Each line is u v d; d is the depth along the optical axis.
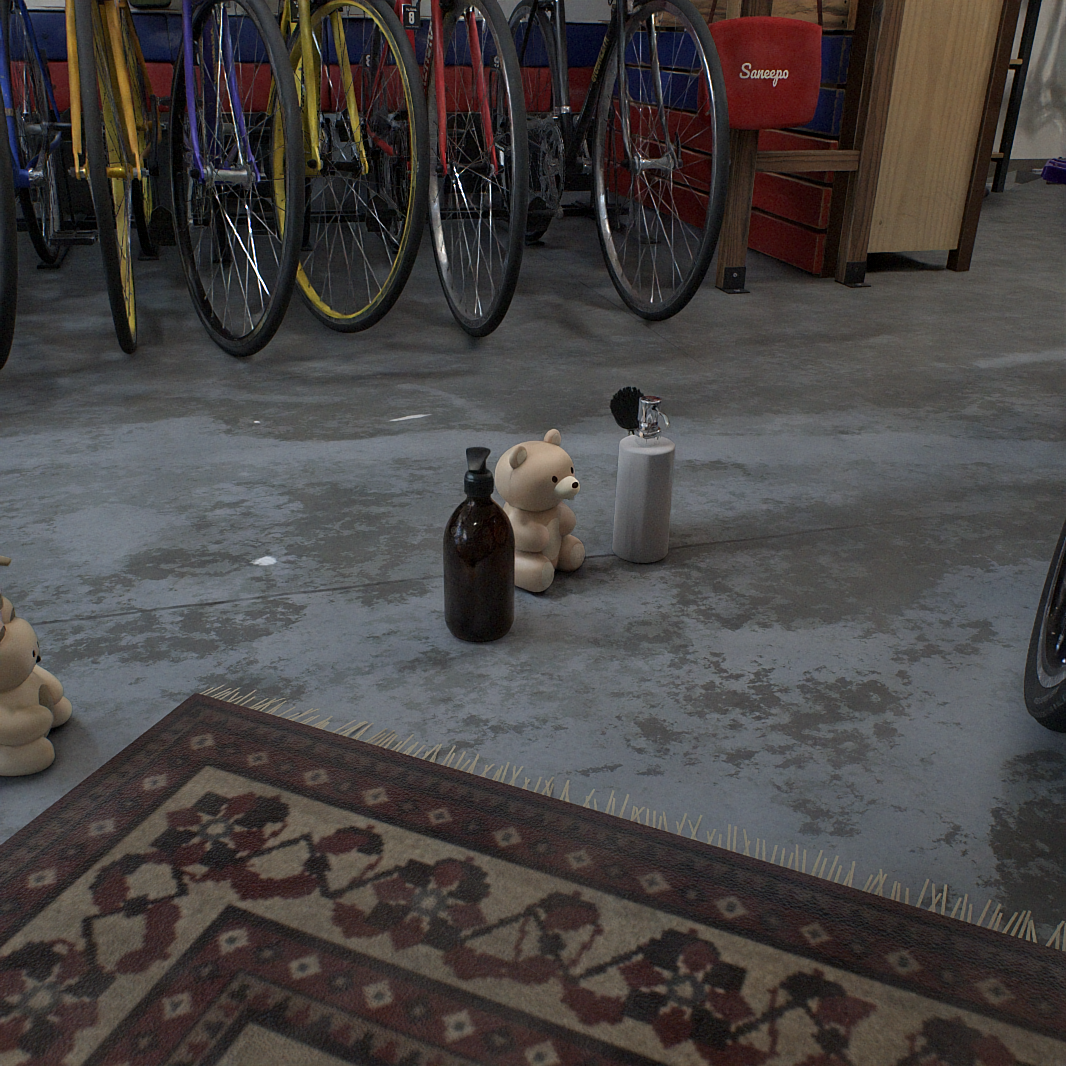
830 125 2.655
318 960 0.728
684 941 0.749
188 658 1.078
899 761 0.948
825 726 0.994
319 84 2.378
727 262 2.629
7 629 0.885
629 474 1.248
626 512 1.269
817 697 1.037
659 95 2.281
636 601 1.204
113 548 1.298
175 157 2.174
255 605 1.178
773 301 2.565
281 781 0.898
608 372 2.006
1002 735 0.987
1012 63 4.220
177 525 1.361
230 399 1.818
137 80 2.999
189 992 0.702
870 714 1.013
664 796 0.898
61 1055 0.657
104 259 1.723
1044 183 4.576
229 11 3.597
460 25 3.828
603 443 1.662
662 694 1.036
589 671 1.071
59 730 0.965
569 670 1.072
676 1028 0.684
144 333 2.189
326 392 1.863
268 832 0.842
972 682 1.067
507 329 2.277
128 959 0.725
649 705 1.019
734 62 2.380
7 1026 0.675
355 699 1.018
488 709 1.008
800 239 2.848
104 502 1.421
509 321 2.339
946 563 1.307
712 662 1.091
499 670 1.069
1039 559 1.322
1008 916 0.783
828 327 2.348
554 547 1.228
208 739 0.949
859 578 1.266
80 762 0.924
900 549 1.340
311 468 1.544
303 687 1.035
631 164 2.233
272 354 2.070
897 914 0.776
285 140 1.703
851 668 1.086
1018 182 4.733
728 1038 0.678
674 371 2.021
